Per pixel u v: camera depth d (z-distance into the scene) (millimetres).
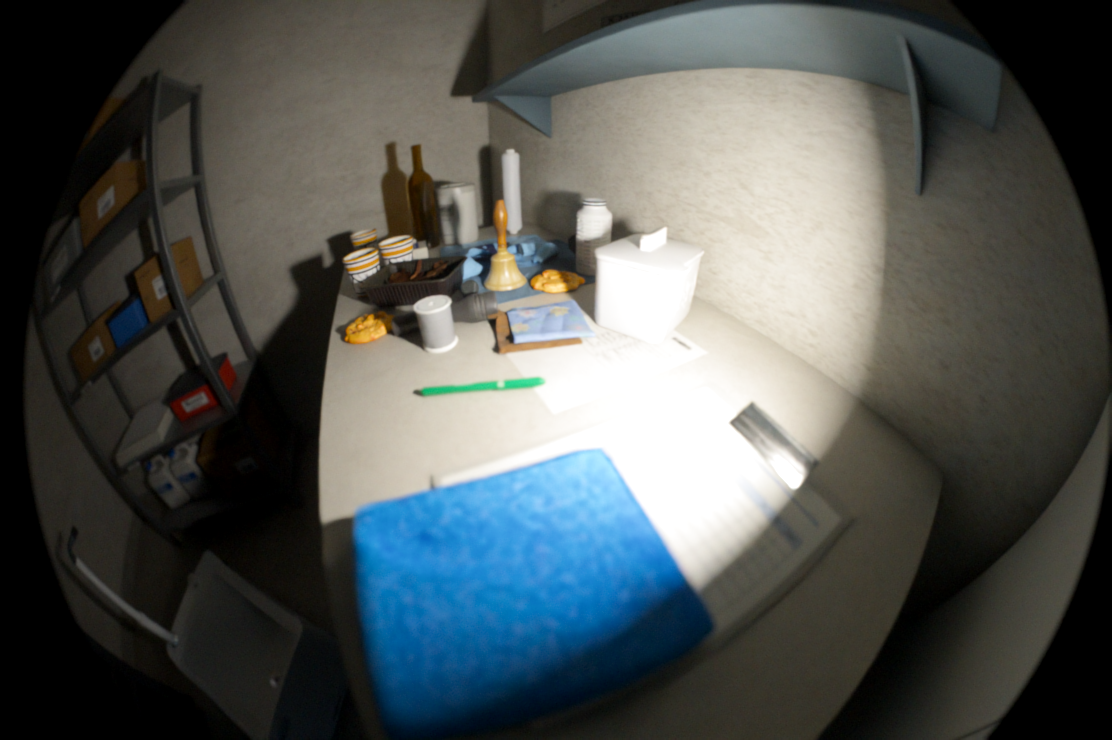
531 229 999
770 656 154
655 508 255
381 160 995
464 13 723
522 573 184
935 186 165
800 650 151
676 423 329
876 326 312
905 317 269
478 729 113
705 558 218
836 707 105
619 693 147
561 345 440
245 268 888
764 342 468
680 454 298
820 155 287
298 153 784
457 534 206
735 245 477
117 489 567
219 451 843
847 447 297
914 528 201
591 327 487
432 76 872
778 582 194
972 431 199
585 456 258
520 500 223
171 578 613
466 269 631
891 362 304
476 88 988
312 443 1425
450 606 164
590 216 575
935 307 225
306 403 1355
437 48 795
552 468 245
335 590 187
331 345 464
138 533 650
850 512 231
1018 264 92
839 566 196
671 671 156
